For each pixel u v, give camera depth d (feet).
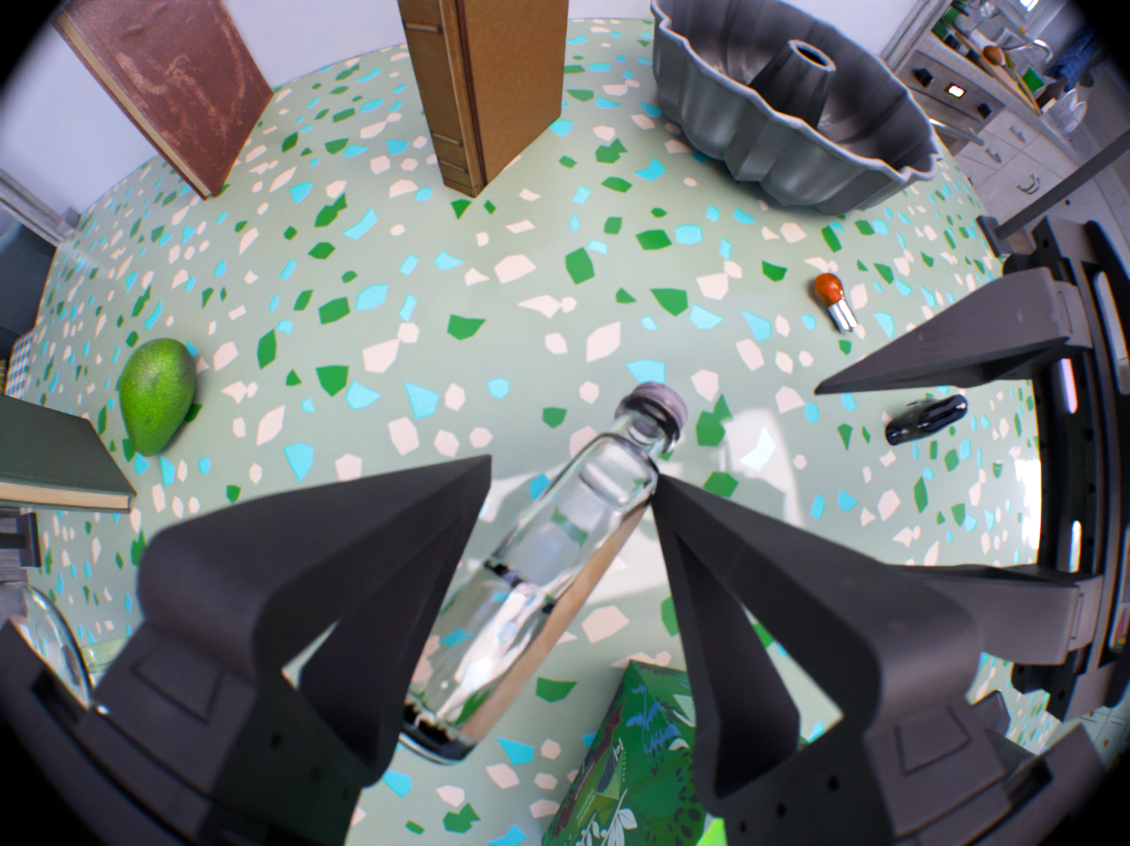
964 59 1.236
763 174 0.769
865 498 0.744
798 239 0.870
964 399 0.611
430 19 0.395
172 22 0.356
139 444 0.557
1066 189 0.557
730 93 0.606
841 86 0.870
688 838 0.241
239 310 0.741
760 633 0.674
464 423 0.725
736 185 0.891
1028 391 0.869
